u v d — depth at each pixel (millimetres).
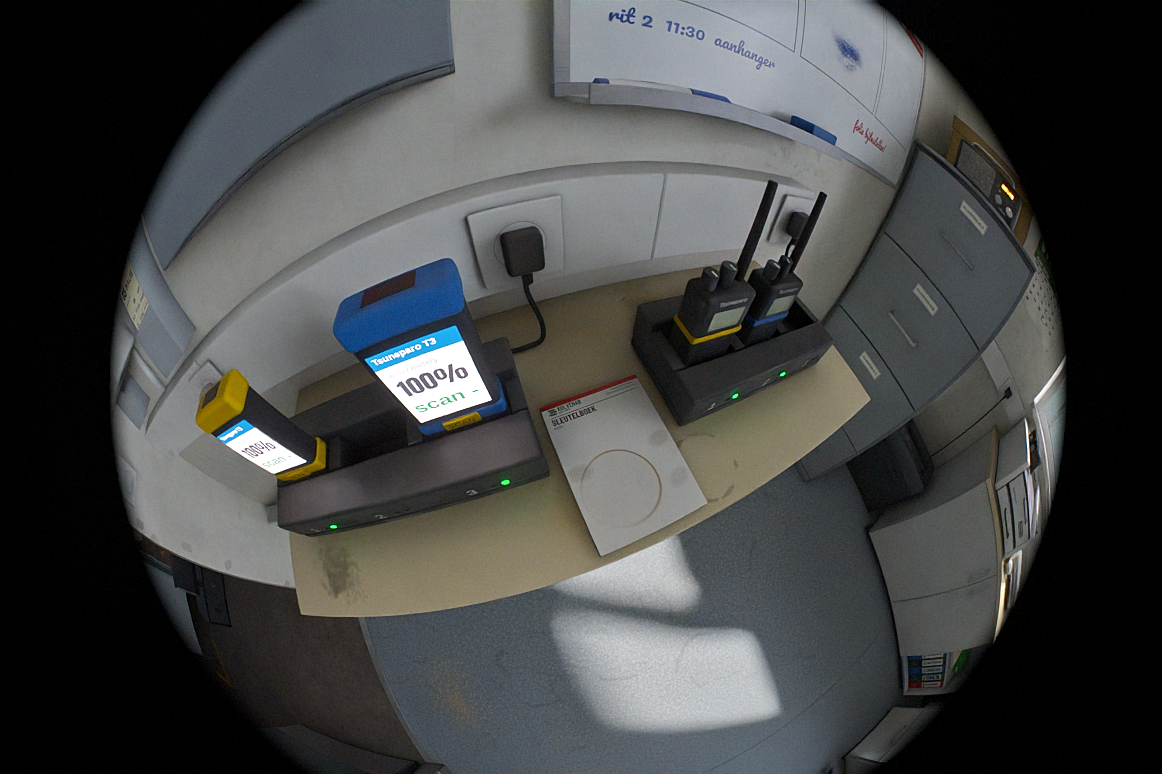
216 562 184
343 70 52
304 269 170
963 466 460
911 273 431
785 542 956
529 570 217
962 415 544
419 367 159
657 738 531
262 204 119
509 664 728
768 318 262
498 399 219
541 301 384
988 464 279
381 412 217
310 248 190
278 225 148
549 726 577
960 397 554
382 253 203
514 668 720
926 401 470
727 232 330
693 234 318
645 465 261
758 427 289
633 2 96
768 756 338
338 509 178
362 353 132
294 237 170
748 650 724
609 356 336
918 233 357
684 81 179
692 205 282
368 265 205
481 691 647
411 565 209
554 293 389
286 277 169
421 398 181
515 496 252
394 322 126
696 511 245
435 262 134
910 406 534
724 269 202
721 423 292
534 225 241
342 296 212
